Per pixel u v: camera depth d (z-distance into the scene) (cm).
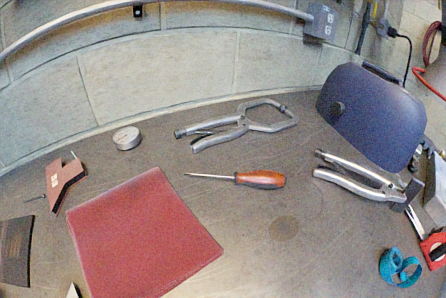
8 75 12.6
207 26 30.8
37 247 12.8
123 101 32.8
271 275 16.1
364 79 28.5
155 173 23.9
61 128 27.5
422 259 13.5
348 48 54.7
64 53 19.4
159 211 20.2
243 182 23.8
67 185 20.8
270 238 19.4
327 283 14.8
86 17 17.7
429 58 50.9
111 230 17.6
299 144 33.0
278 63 45.9
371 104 28.0
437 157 29.3
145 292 13.0
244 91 47.4
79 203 19.8
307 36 43.1
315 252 17.9
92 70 25.0
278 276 16.0
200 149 29.3
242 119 35.5
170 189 22.7
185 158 28.3
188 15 27.4
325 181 26.4
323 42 47.8
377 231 19.1
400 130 23.7
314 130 37.3
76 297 10.2
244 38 36.3
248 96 49.3
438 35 34.7
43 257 12.3
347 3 38.2
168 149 29.6
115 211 19.4
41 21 12.1
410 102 21.1
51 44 16.5
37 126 23.2
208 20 29.9
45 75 19.1
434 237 12.6
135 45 26.6
